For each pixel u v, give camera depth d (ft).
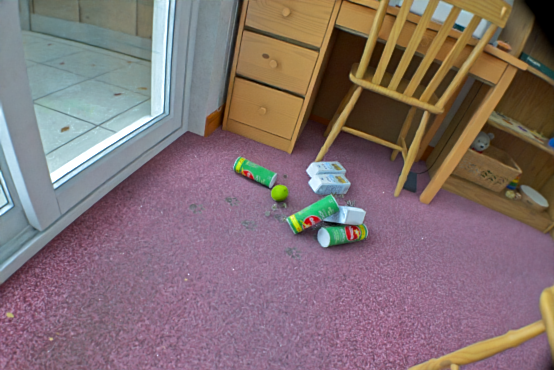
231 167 4.277
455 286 3.389
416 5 3.627
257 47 4.133
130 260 2.757
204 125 4.657
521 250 4.301
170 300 2.543
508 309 3.265
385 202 4.440
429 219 4.356
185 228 3.206
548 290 1.432
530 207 4.908
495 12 2.710
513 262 4.010
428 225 4.231
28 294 2.272
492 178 4.844
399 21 3.212
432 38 3.367
